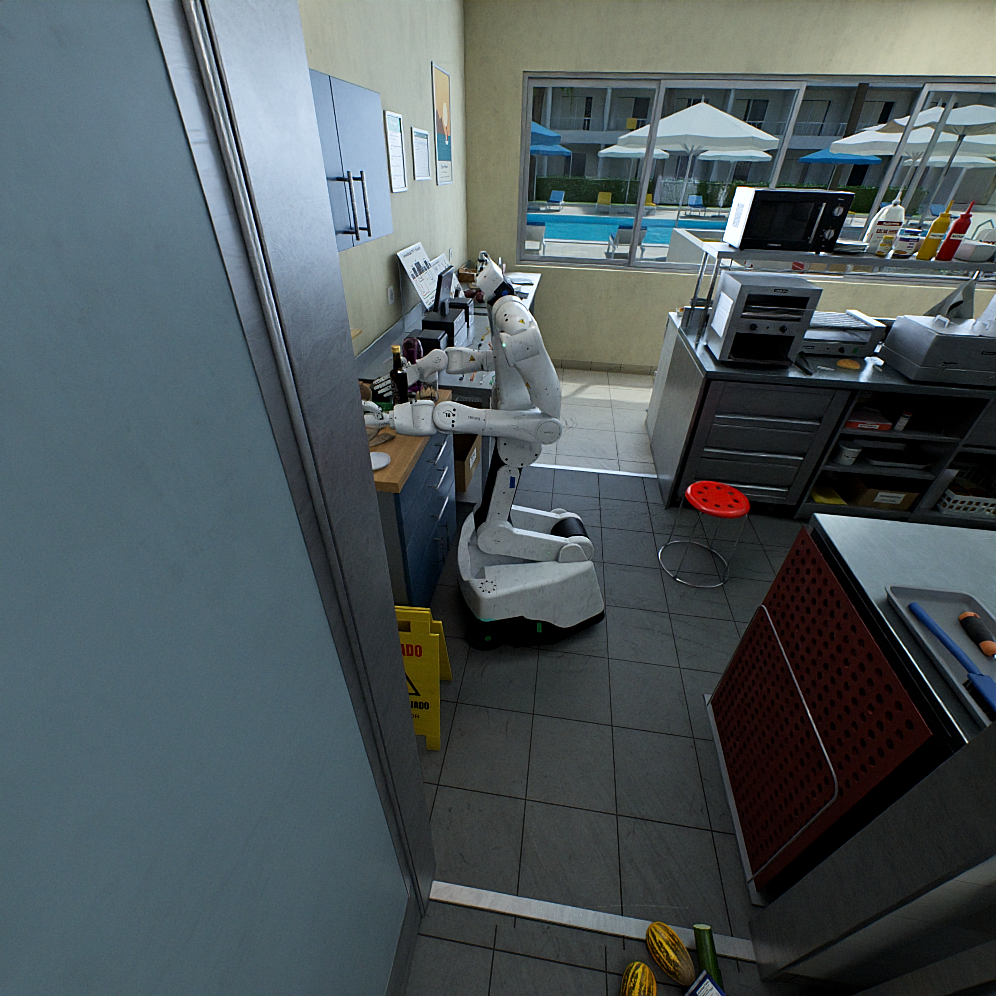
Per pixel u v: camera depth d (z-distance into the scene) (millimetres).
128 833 278
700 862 1422
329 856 591
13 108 186
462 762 1641
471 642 1958
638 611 2219
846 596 1099
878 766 948
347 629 562
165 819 306
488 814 1513
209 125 281
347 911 680
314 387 418
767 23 3226
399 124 2423
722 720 1716
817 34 3222
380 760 759
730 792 1574
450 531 2366
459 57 3409
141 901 293
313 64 1630
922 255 2345
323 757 542
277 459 390
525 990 1193
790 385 2366
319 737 526
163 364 268
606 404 4137
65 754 234
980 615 1045
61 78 201
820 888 1020
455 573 2393
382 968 920
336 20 1746
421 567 1861
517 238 4250
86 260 220
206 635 327
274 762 435
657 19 3289
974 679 890
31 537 208
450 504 2297
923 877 770
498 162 3897
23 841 218
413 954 1242
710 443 2602
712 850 1448
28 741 216
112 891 271
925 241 2324
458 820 1497
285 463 399
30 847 222
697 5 3223
